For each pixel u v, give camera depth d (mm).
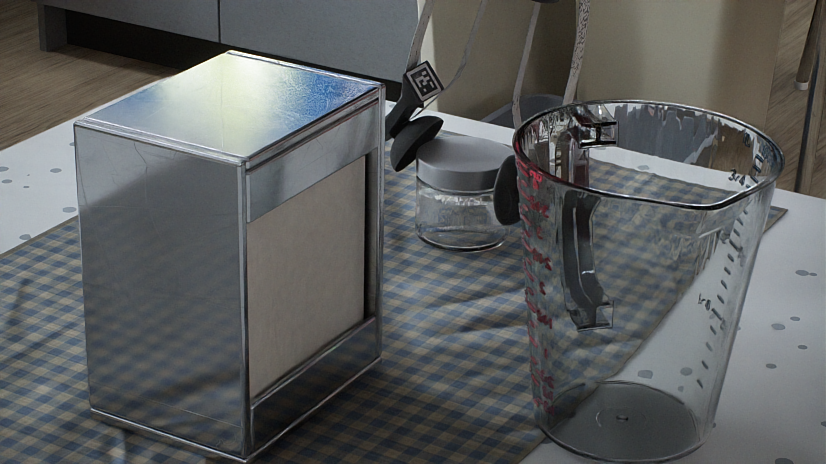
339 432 885
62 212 1114
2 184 1151
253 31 3372
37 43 3724
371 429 888
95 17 3663
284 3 3314
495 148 1078
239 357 827
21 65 3603
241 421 840
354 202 894
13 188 1145
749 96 3208
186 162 803
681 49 3085
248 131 822
